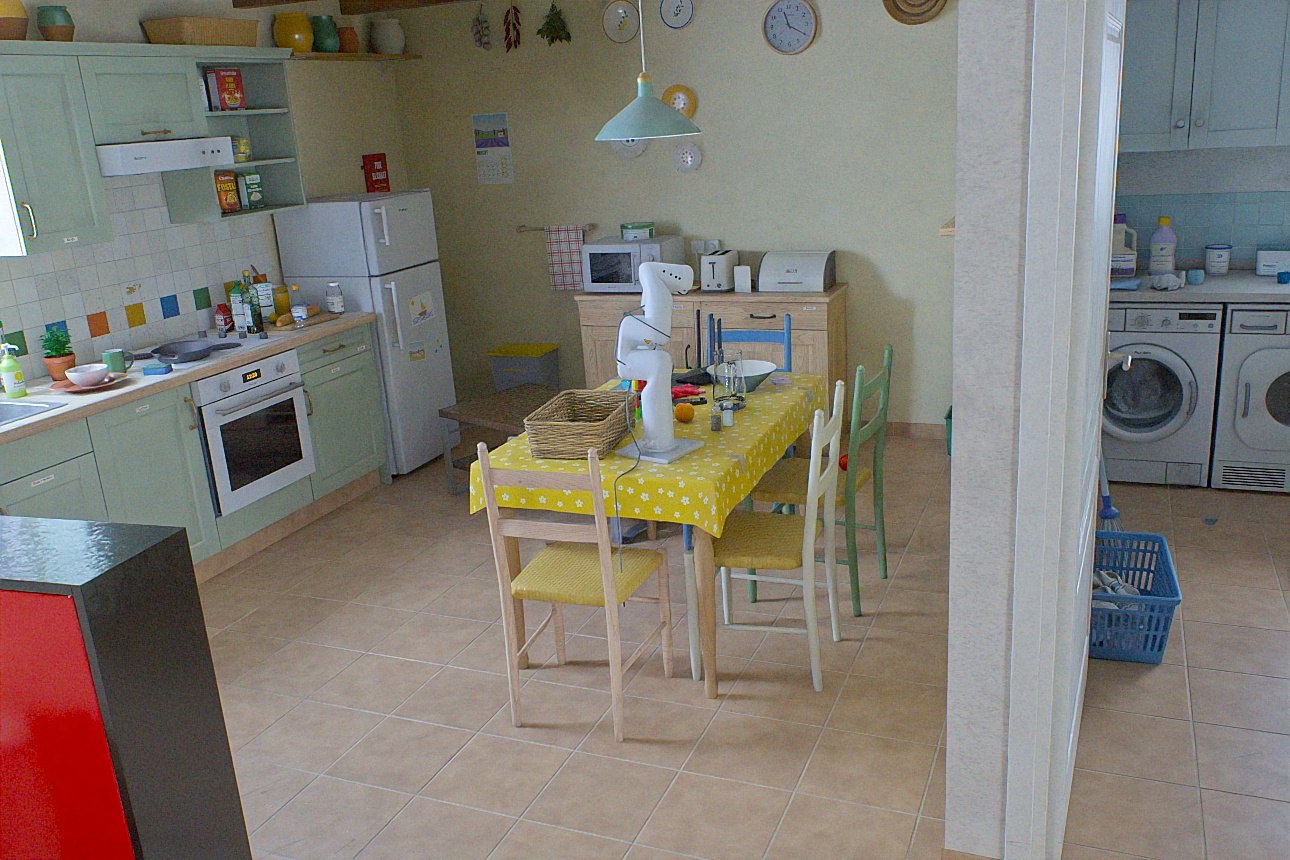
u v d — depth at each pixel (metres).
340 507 5.398
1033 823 2.471
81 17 4.513
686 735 3.255
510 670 3.314
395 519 5.184
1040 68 2.007
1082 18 1.967
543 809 2.956
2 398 4.107
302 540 5.001
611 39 5.858
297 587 4.493
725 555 3.403
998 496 2.283
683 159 5.910
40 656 2.181
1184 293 4.596
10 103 3.903
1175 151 5.000
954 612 2.397
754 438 3.536
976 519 2.316
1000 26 2.023
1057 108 2.015
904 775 2.995
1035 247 2.100
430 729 3.381
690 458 3.382
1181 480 4.873
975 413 2.251
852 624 3.861
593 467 2.973
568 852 2.778
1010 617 2.350
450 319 6.814
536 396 5.473
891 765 3.043
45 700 2.215
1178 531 4.447
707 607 3.339
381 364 5.563
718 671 3.606
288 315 5.125
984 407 2.240
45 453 3.821
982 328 2.195
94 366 4.234
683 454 3.404
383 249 5.423
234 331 5.158
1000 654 2.383
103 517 4.058
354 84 6.133
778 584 4.216
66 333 4.521
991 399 2.230
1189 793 2.840
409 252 5.624
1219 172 4.956
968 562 2.351
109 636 2.163
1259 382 4.590
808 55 5.508
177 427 4.365
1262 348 4.588
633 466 3.344
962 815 2.536
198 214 4.904
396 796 3.057
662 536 4.761
